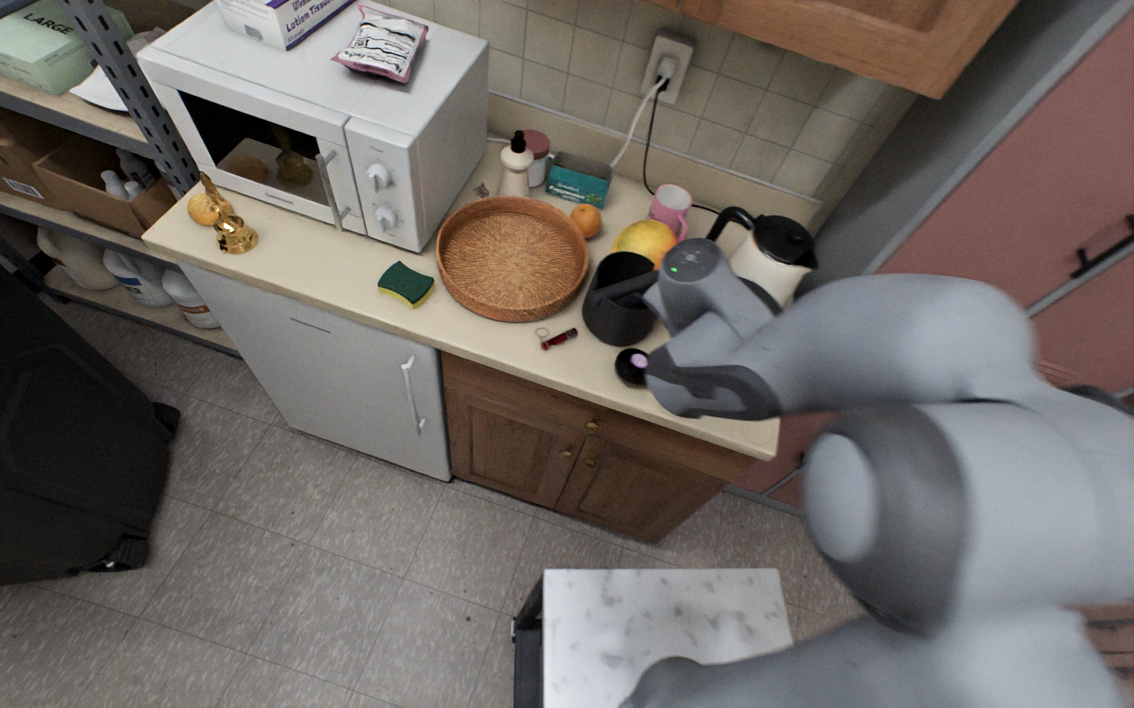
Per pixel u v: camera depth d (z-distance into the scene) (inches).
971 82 33.28
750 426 40.85
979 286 13.02
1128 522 10.17
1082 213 31.55
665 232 43.47
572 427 47.64
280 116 35.61
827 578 72.86
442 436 57.26
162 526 63.22
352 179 38.52
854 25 27.79
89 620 57.84
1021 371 12.70
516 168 44.09
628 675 31.74
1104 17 24.63
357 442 66.73
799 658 16.69
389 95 36.89
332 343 46.65
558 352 41.38
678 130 47.52
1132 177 29.41
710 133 46.90
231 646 58.52
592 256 46.77
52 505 47.96
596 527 71.39
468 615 63.72
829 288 17.01
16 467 44.72
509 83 48.45
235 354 72.53
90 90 42.51
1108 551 10.16
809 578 72.47
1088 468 10.38
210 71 35.32
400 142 34.87
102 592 59.21
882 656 12.87
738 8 28.64
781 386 18.27
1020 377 12.64
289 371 54.53
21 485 45.53
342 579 63.46
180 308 68.78
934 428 10.72
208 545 62.98
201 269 43.02
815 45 29.00
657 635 33.09
